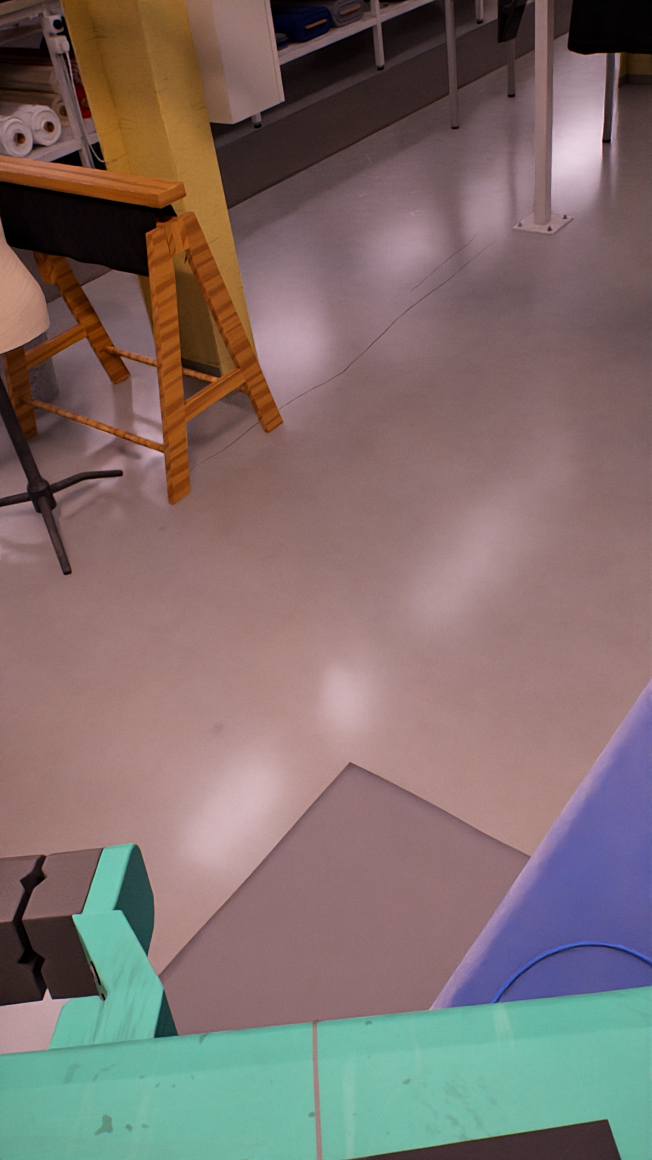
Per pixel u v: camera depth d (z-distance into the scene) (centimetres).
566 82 537.0
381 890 166.1
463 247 377.2
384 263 374.6
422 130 500.6
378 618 220.1
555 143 459.6
